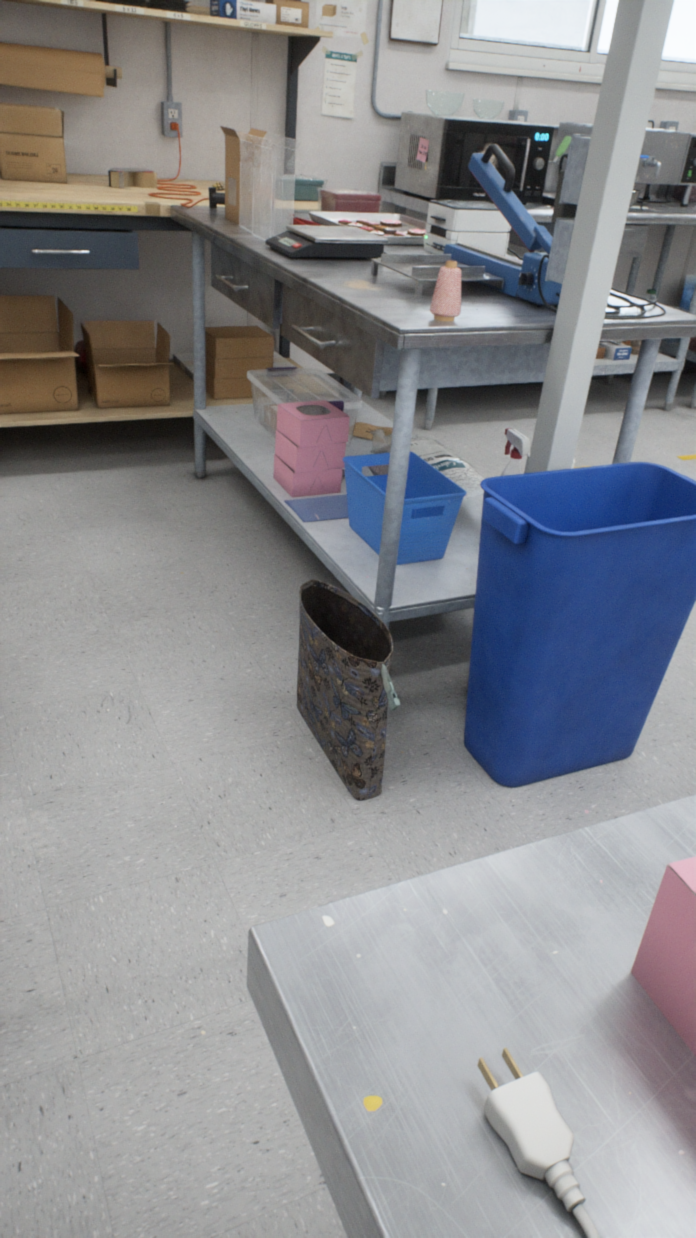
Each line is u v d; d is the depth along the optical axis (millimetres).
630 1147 391
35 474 3248
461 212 2352
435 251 2450
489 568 1820
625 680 1922
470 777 1992
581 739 1973
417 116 3639
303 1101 426
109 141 3476
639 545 1707
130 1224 1181
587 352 1804
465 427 4102
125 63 3378
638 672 1926
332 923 479
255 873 1703
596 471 1919
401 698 2230
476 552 2377
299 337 2172
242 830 1797
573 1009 446
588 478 1919
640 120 1607
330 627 2044
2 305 3221
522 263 1974
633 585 1763
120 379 3261
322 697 1912
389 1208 362
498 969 463
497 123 3537
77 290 3681
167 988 1478
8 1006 1430
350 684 1780
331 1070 409
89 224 2904
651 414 4498
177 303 3868
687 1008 431
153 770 1930
